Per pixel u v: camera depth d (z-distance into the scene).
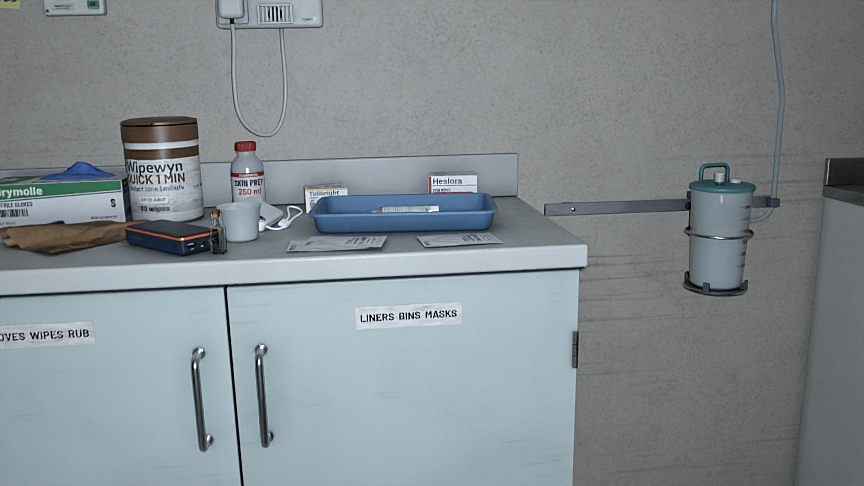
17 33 1.359
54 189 1.292
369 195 1.354
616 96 1.530
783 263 1.663
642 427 1.710
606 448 1.710
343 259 1.050
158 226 1.123
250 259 1.037
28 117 1.394
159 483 1.102
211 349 1.067
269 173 1.455
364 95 1.465
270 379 1.088
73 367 1.047
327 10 1.421
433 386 1.123
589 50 1.502
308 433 1.115
